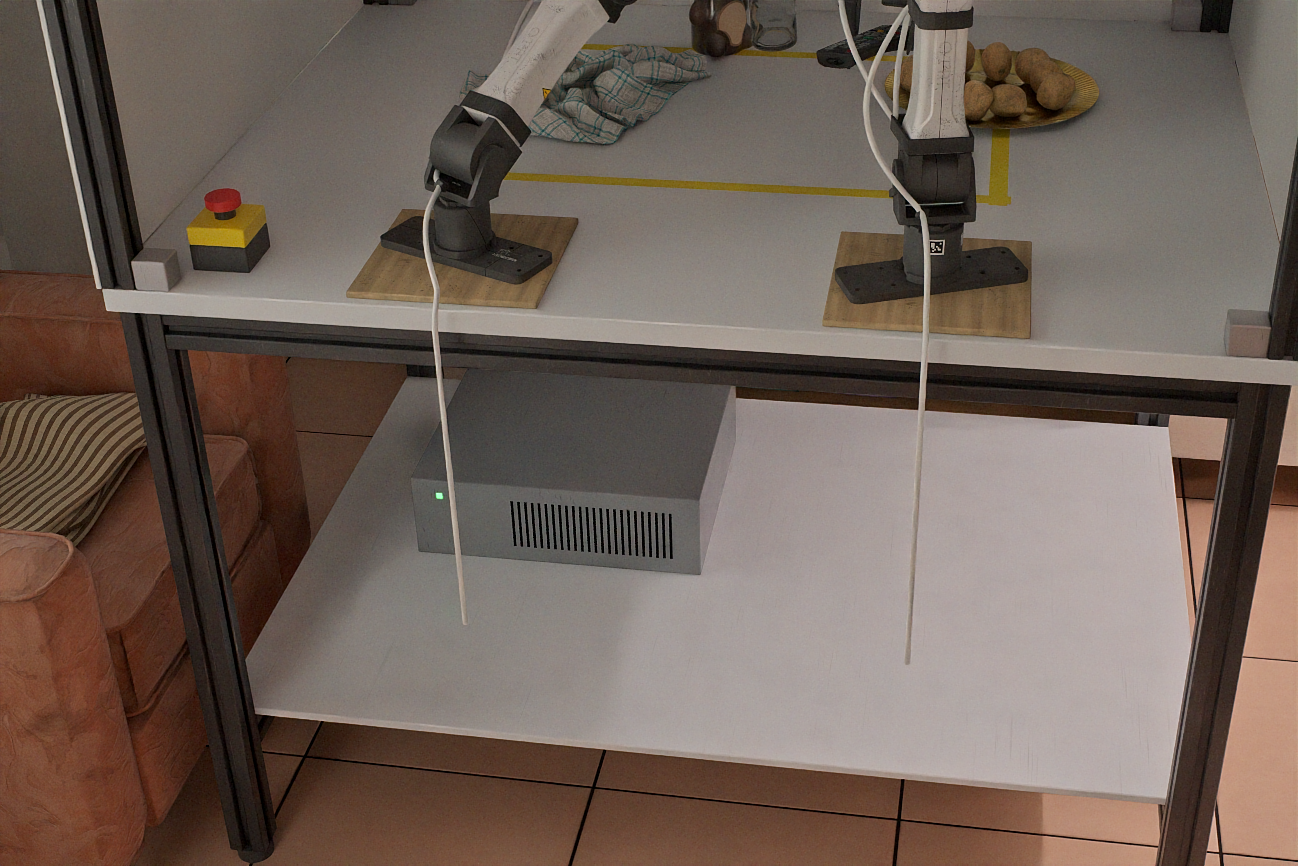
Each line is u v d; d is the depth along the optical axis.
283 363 2.719
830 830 2.542
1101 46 2.592
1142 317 1.922
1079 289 1.979
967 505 2.782
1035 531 2.719
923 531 2.728
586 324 1.960
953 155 1.921
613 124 2.358
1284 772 2.611
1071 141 2.314
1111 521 2.735
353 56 2.647
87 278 2.746
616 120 2.381
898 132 1.925
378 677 2.479
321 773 2.670
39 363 2.677
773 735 2.357
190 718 2.495
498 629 2.560
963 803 2.578
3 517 2.400
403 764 2.682
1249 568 1.985
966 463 2.879
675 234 2.121
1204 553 3.060
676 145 2.339
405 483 2.879
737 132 2.369
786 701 2.412
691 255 2.075
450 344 2.030
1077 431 2.949
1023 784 2.267
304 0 2.593
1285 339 1.825
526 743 2.713
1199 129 2.334
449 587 2.646
